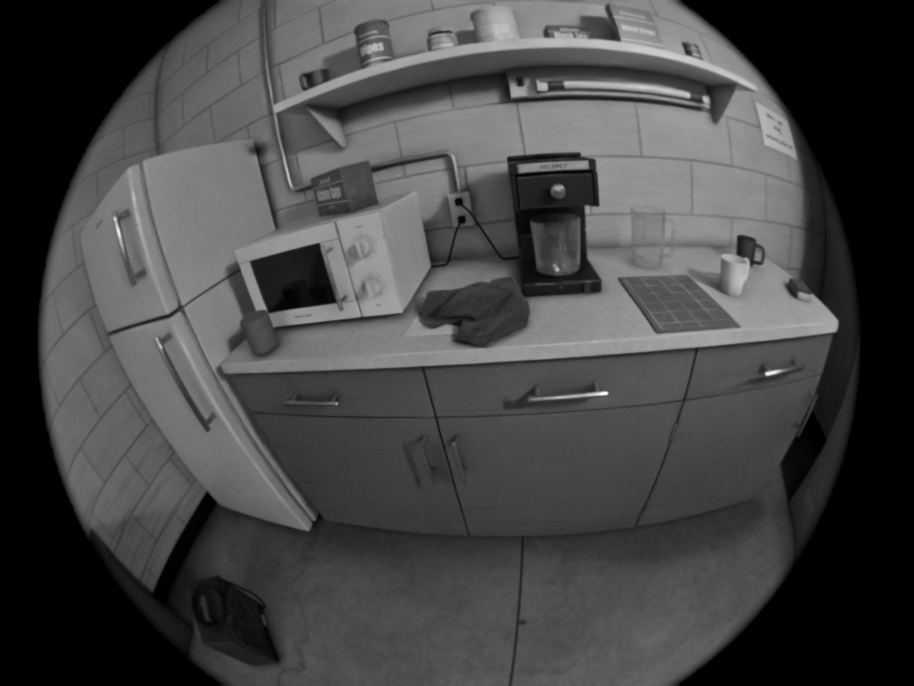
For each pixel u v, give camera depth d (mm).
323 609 957
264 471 1061
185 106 950
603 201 1022
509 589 976
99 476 740
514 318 720
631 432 748
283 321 915
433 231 1178
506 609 909
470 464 882
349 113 982
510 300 728
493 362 702
